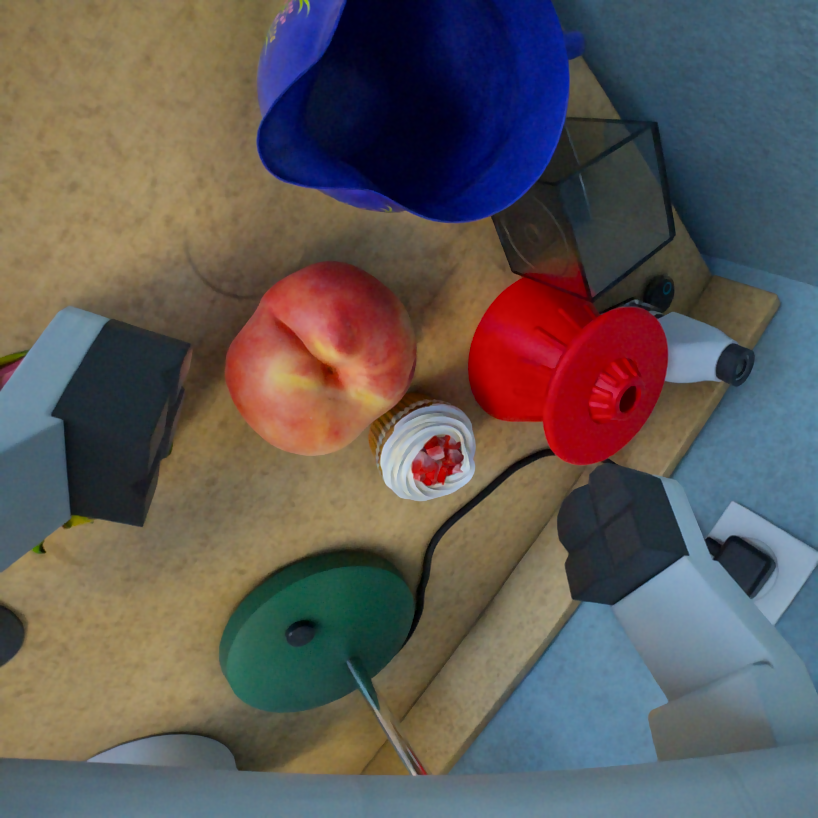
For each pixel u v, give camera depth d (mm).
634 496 82
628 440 386
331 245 289
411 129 269
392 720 356
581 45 211
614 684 435
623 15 312
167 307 252
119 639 305
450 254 334
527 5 179
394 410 342
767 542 400
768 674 67
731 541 395
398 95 266
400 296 327
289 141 150
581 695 448
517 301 364
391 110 270
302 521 352
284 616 345
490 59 223
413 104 266
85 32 188
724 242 501
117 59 198
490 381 375
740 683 67
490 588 508
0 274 204
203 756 363
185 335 263
